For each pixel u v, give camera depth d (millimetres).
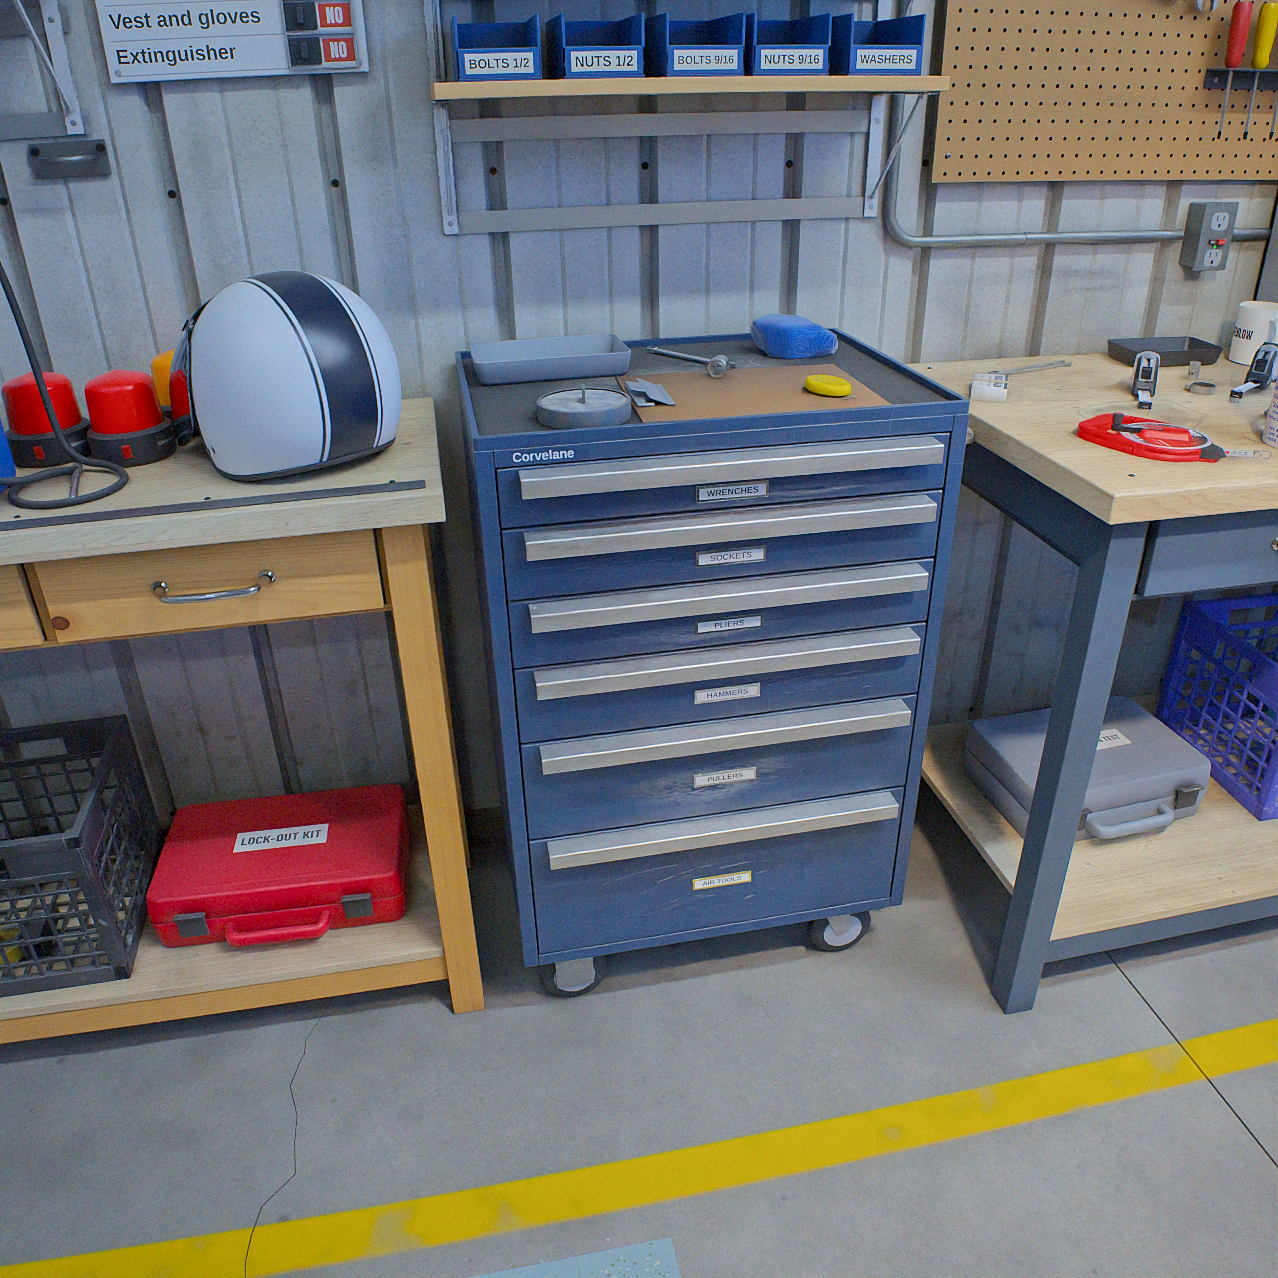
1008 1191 1361
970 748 1894
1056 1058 1551
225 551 1230
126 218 1405
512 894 1906
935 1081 1523
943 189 1613
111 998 1516
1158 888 1649
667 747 1383
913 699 1474
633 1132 1460
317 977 1578
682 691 1387
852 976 1712
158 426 1342
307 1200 1370
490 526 1223
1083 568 1297
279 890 1581
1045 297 1738
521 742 1374
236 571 1244
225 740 1812
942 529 1351
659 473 1198
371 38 1362
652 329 1643
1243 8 1502
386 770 1908
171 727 1779
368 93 1393
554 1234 1325
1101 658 1319
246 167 1404
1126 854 1725
